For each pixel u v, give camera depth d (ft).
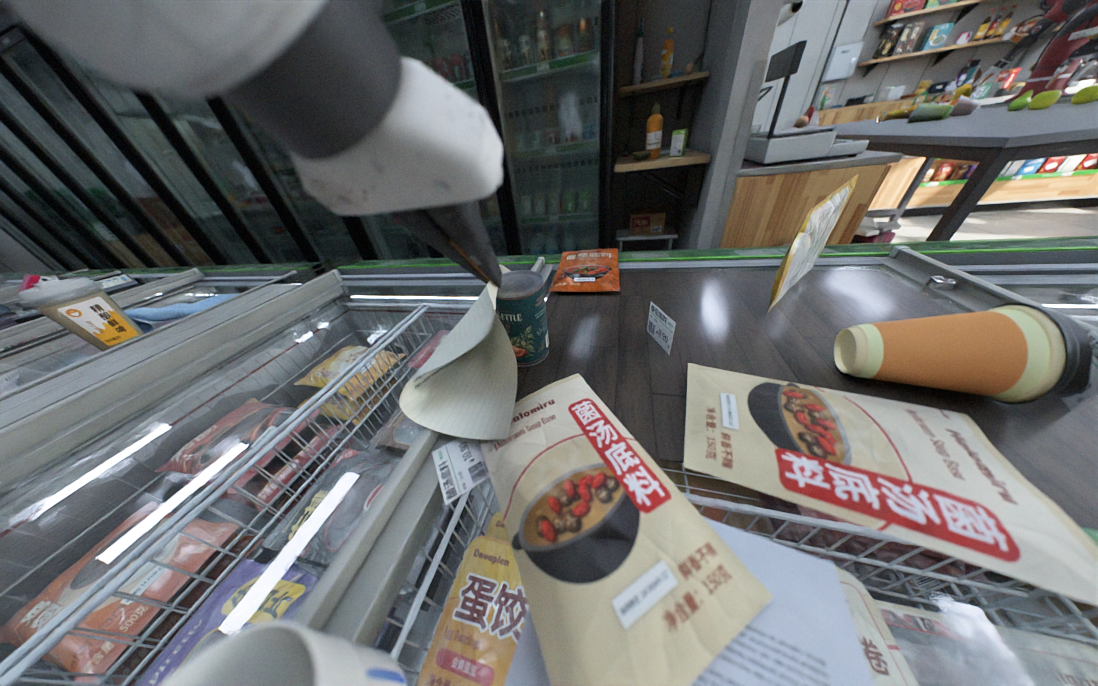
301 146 0.326
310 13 0.231
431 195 0.446
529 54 4.159
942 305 1.183
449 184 0.421
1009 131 3.181
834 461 0.649
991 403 0.768
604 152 4.099
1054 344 0.631
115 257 9.424
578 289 1.595
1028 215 8.129
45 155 7.328
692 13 4.740
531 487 0.681
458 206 0.510
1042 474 0.620
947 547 0.521
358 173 0.412
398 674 0.452
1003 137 2.956
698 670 0.442
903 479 0.600
